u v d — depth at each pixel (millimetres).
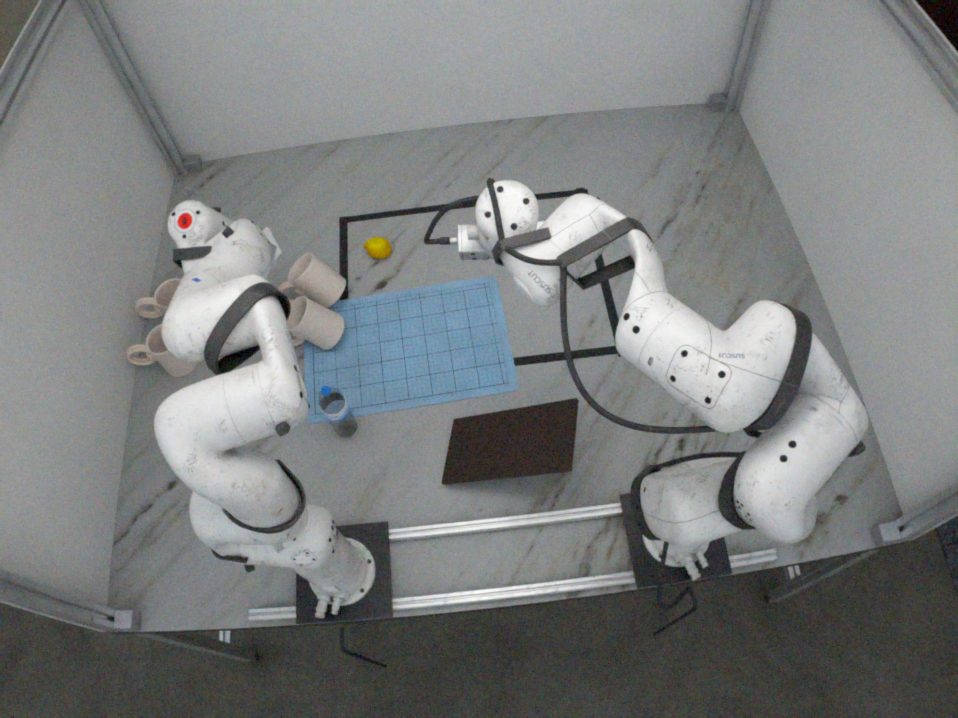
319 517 941
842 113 1249
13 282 1041
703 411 637
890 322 1194
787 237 1542
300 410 732
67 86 1231
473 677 1809
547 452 1174
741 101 1733
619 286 1498
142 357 1484
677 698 1743
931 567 1849
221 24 1426
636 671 1788
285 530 838
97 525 1223
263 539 840
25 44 1057
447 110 1738
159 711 1787
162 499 1313
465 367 1418
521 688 1787
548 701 1765
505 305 1491
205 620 1190
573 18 1520
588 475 1290
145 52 1454
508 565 1215
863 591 1838
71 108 1248
